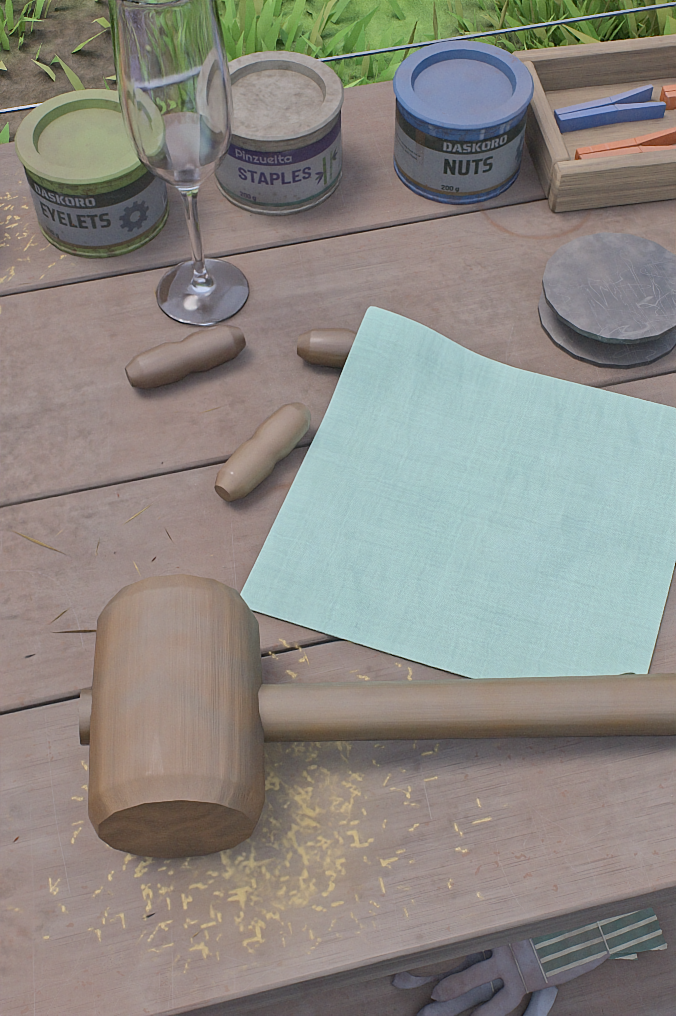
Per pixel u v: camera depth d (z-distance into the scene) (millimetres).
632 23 2227
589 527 677
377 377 726
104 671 560
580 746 606
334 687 578
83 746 609
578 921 578
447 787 595
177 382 743
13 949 554
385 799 592
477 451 708
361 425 719
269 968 548
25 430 723
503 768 600
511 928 560
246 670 565
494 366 743
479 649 635
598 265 759
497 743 608
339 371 747
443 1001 1071
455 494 691
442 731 578
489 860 575
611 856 575
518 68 808
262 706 567
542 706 580
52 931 558
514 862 574
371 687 579
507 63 812
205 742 529
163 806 521
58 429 724
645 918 1108
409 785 596
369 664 633
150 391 739
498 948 1092
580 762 602
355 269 796
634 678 594
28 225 823
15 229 821
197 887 569
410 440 713
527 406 727
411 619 646
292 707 568
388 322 731
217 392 738
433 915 560
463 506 686
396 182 843
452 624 643
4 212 830
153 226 807
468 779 597
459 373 736
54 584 663
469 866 573
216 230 818
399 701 574
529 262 798
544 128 819
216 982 545
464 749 606
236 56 2234
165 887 569
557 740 608
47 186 765
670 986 1100
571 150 848
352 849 578
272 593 655
